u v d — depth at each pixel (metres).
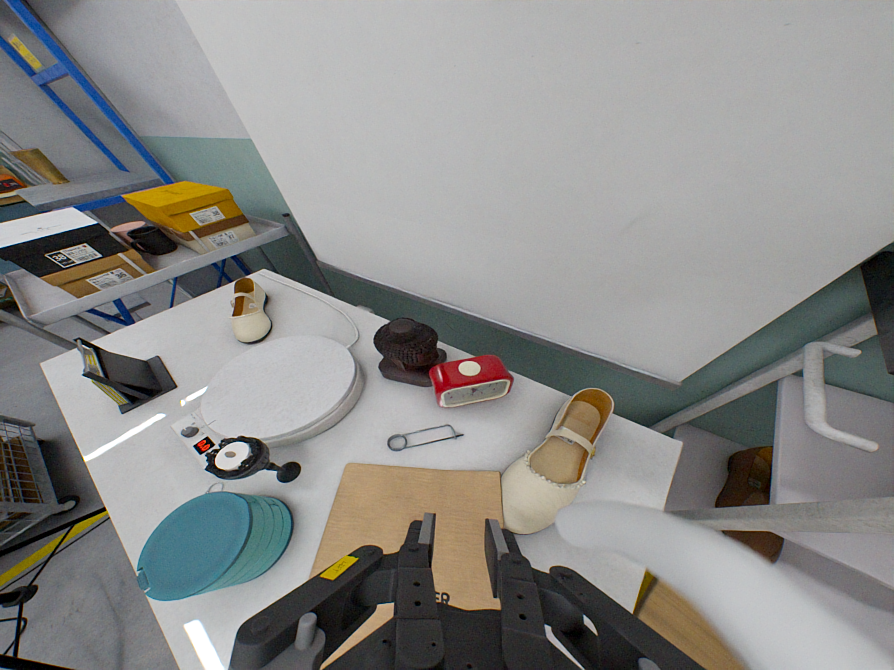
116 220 1.383
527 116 0.356
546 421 0.444
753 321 0.387
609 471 0.382
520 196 0.437
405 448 0.421
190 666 0.279
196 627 0.299
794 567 0.483
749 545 0.487
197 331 0.689
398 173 0.535
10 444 1.139
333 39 0.417
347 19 0.387
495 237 0.521
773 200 0.292
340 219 0.757
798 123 0.249
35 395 1.476
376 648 0.080
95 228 0.705
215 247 0.934
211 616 0.305
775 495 0.342
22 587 0.740
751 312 0.380
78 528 0.984
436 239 0.611
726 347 0.435
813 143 0.253
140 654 0.745
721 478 0.591
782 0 0.213
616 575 0.305
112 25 0.806
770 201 0.294
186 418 0.468
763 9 0.220
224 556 0.271
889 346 0.248
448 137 0.431
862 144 0.240
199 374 0.579
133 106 1.111
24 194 1.014
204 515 0.299
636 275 0.429
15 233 0.690
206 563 0.268
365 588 0.115
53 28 1.003
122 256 0.772
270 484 0.404
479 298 0.681
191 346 0.648
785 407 0.422
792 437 0.389
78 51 1.027
